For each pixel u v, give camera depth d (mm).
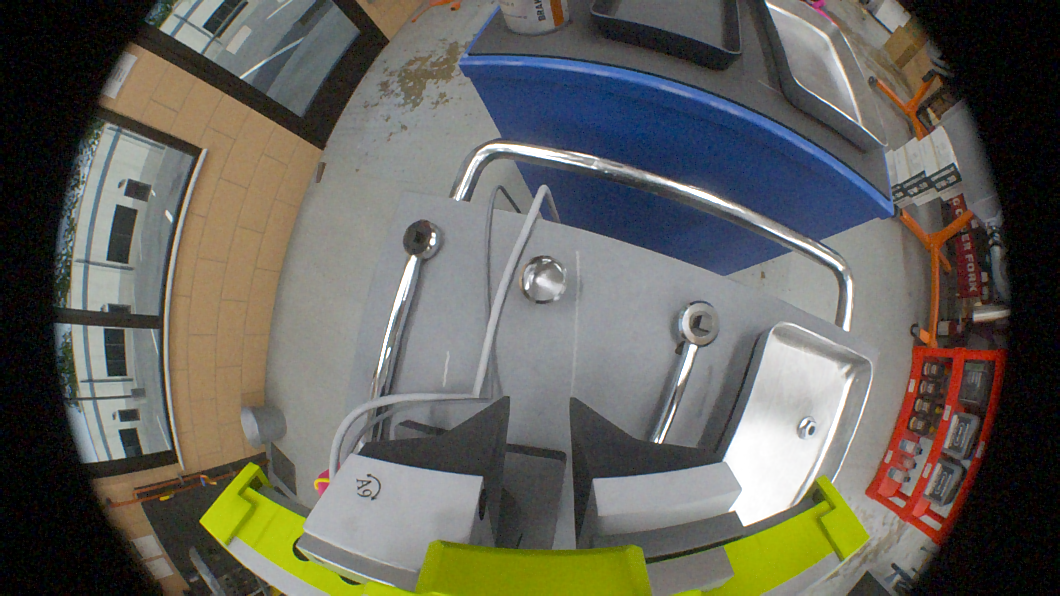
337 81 1241
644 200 451
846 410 146
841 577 537
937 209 557
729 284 195
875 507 593
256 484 56
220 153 760
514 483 200
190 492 662
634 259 210
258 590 615
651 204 455
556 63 216
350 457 63
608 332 211
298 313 1348
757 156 224
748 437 173
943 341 532
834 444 145
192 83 405
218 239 919
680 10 189
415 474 62
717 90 183
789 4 140
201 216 777
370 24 1180
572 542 202
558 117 306
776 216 306
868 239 796
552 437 213
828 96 152
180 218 665
